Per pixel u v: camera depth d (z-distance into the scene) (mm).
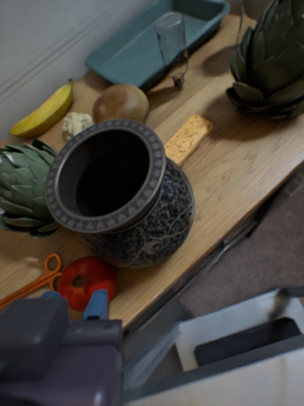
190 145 292
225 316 847
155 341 613
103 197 266
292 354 202
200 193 274
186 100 344
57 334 105
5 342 87
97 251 184
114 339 116
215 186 272
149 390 240
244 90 248
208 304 1013
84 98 420
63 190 167
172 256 252
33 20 353
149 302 240
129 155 239
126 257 177
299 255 990
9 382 90
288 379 196
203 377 217
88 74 450
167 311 1049
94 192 252
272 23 205
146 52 418
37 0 340
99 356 104
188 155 295
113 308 247
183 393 212
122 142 182
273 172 259
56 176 164
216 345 735
